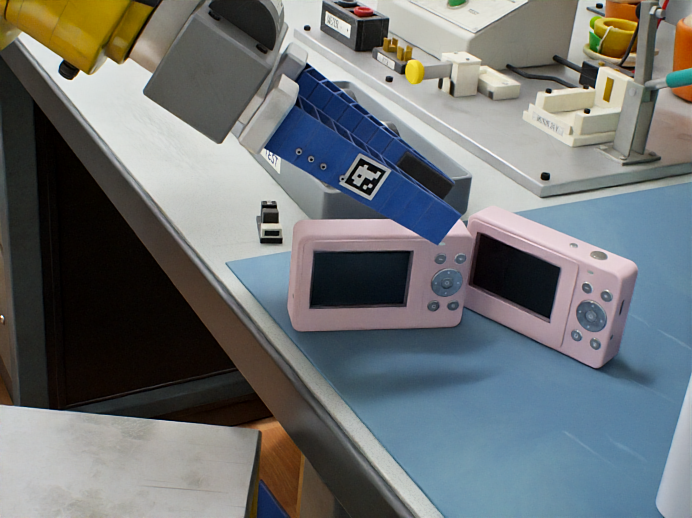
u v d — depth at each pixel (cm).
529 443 48.8
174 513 48.3
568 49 100.5
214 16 47.1
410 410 50.2
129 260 151.7
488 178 77.0
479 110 87.2
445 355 54.8
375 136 55.2
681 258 67.5
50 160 138.7
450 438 48.6
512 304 57.0
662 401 52.8
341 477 48.7
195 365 166.2
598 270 52.9
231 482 50.6
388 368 53.3
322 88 54.3
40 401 140.9
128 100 85.0
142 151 75.9
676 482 44.0
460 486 45.6
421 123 86.1
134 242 150.7
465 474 46.4
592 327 54.1
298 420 52.1
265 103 47.4
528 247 55.2
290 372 52.7
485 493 45.3
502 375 53.6
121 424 53.8
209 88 47.2
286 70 53.9
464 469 46.7
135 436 53.0
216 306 60.0
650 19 76.3
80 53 48.2
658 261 66.8
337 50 98.9
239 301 58.4
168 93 47.4
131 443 52.5
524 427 49.8
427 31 99.7
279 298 58.6
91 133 78.3
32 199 127.3
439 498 44.8
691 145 84.2
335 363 53.3
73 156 140.2
